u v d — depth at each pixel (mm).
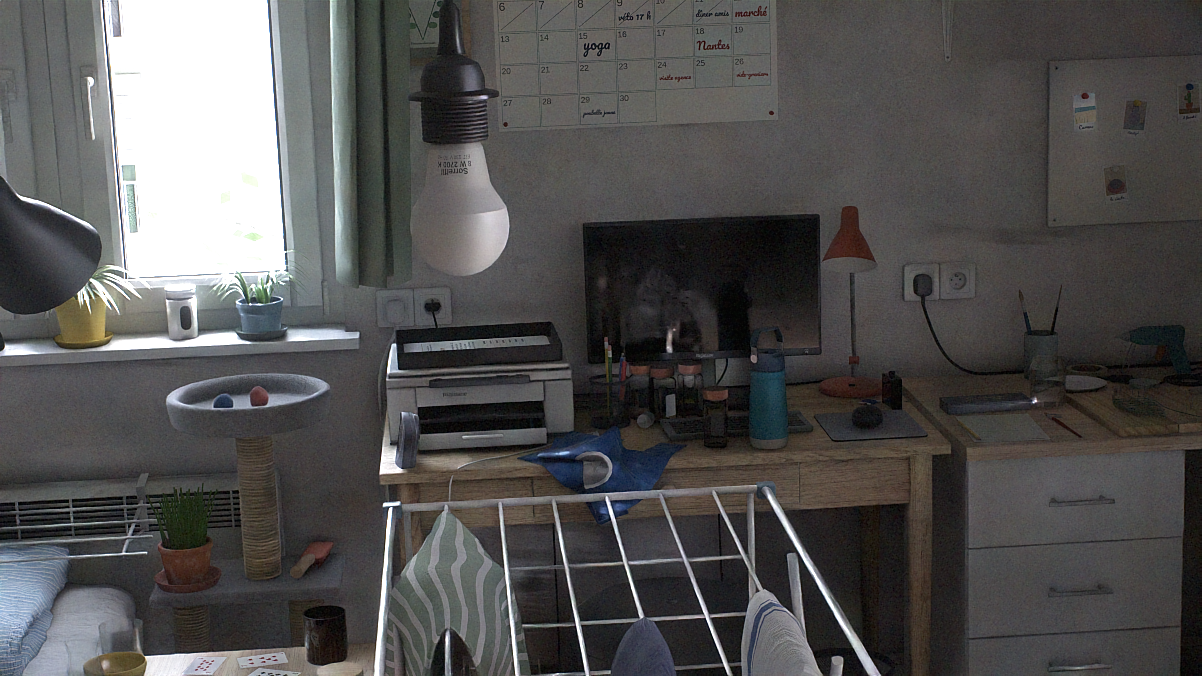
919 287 4411
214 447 4403
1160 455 3930
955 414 4127
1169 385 4307
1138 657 4012
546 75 4290
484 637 2493
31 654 3774
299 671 3694
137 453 4393
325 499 4445
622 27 4281
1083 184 4417
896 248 4425
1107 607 3985
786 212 4391
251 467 4065
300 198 4396
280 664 3733
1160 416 3977
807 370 4466
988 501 3923
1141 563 3972
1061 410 4127
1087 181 4416
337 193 4133
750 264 4239
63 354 4268
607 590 4250
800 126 4355
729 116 4336
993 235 4435
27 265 2568
